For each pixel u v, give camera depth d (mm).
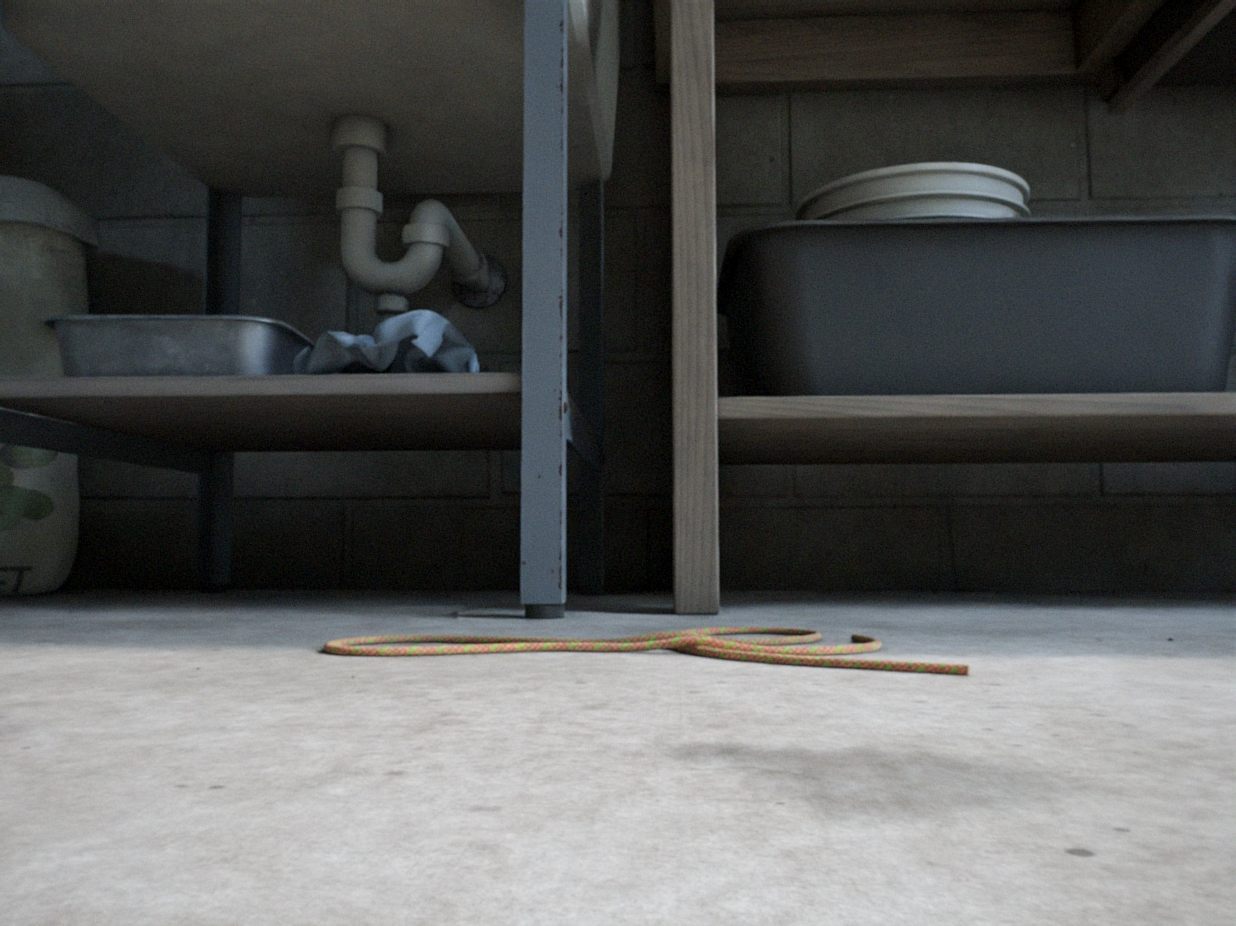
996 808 210
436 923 145
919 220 885
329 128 1111
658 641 521
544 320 798
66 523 1230
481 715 328
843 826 196
